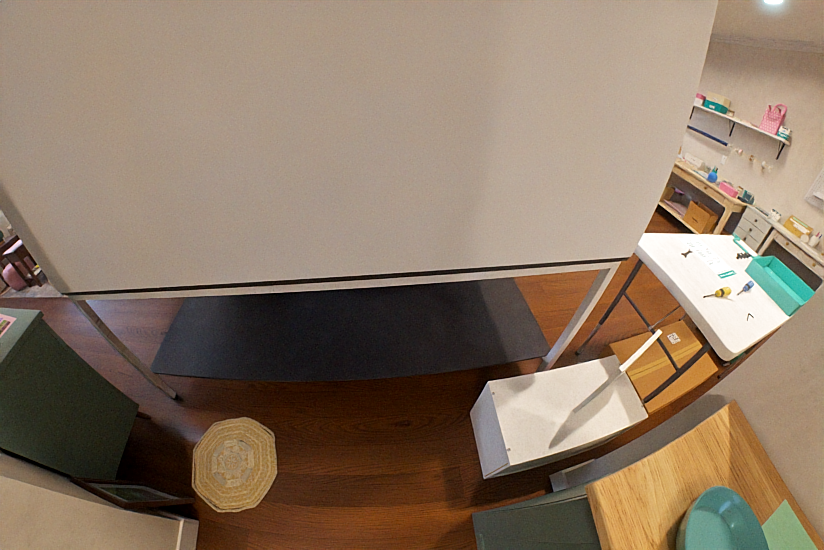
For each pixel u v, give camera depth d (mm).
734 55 1235
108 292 560
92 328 1338
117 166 354
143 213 429
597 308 1520
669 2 217
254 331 1163
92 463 530
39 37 148
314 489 842
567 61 328
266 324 1197
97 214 404
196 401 1078
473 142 423
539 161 449
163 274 536
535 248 586
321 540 690
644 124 390
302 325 1199
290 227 499
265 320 1216
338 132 396
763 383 193
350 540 698
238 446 943
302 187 450
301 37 295
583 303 819
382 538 708
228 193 437
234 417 1045
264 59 306
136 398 1024
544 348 1074
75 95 241
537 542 326
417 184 467
